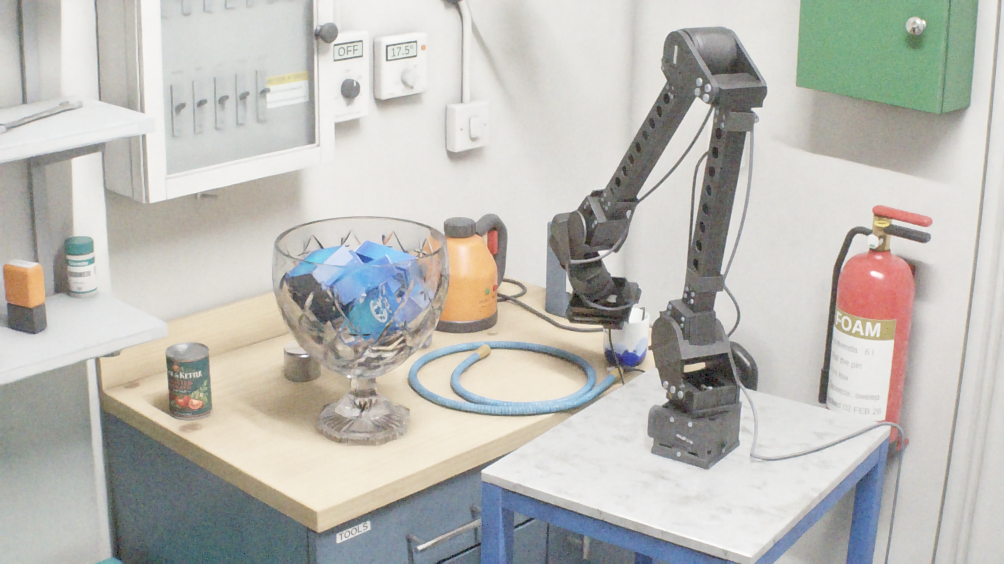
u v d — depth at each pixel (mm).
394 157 2625
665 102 1977
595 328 2545
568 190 2998
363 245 2144
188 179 2150
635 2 3010
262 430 2134
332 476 1997
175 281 2335
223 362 2383
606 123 3037
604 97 3013
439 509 2094
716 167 1855
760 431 2066
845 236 2656
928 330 2688
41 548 2251
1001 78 2481
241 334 2440
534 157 2899
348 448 2084
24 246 2112
